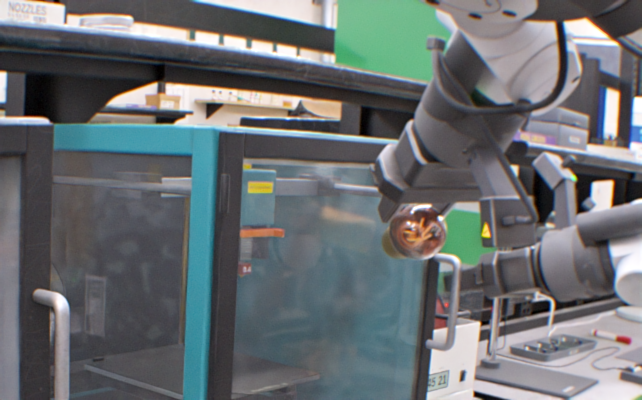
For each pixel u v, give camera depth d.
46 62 0.992
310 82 1.308
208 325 0.883
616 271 0.992
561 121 1.842
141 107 5.681
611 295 3.015
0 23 0.873
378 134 1.791
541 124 1.864
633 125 2.560
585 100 2.776
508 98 0.705
